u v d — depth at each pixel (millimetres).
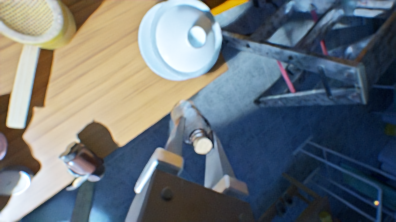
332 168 2482
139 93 286
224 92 1314
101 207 1126
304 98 989
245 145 1567
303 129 1905
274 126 1676
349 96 748
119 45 255
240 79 1349
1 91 213
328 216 1511
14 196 247
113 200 1149
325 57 700
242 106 1430
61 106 244
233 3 787
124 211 1206
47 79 229
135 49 266
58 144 254
